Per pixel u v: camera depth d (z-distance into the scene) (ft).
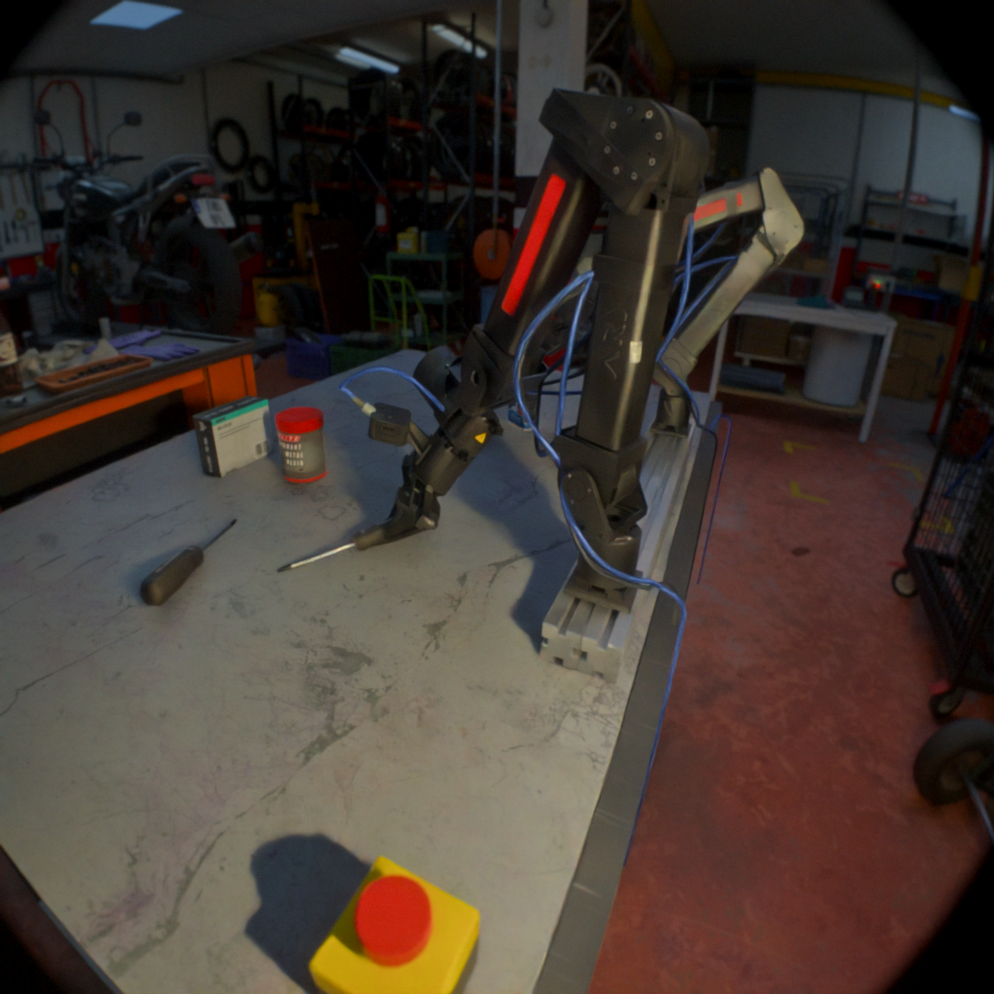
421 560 2.210
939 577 6.019
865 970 3.031
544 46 10.055
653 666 1.718
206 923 1.011
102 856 1.105
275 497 2.678
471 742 1.448
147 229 9.586
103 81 16.315
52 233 16.094
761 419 13.100
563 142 1.349
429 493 2.097
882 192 21.872
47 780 1.255
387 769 1.369
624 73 13.400
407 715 1.524
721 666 5.754
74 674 1.591
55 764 1.301
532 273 1.594
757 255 2.657
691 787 4.477
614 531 1.641
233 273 9.174
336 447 3.261
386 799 1.294
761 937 3.372
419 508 2.028
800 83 21.914
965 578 5.755
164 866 1.106
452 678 1.650
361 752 1.412
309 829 1.216
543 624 1.675
